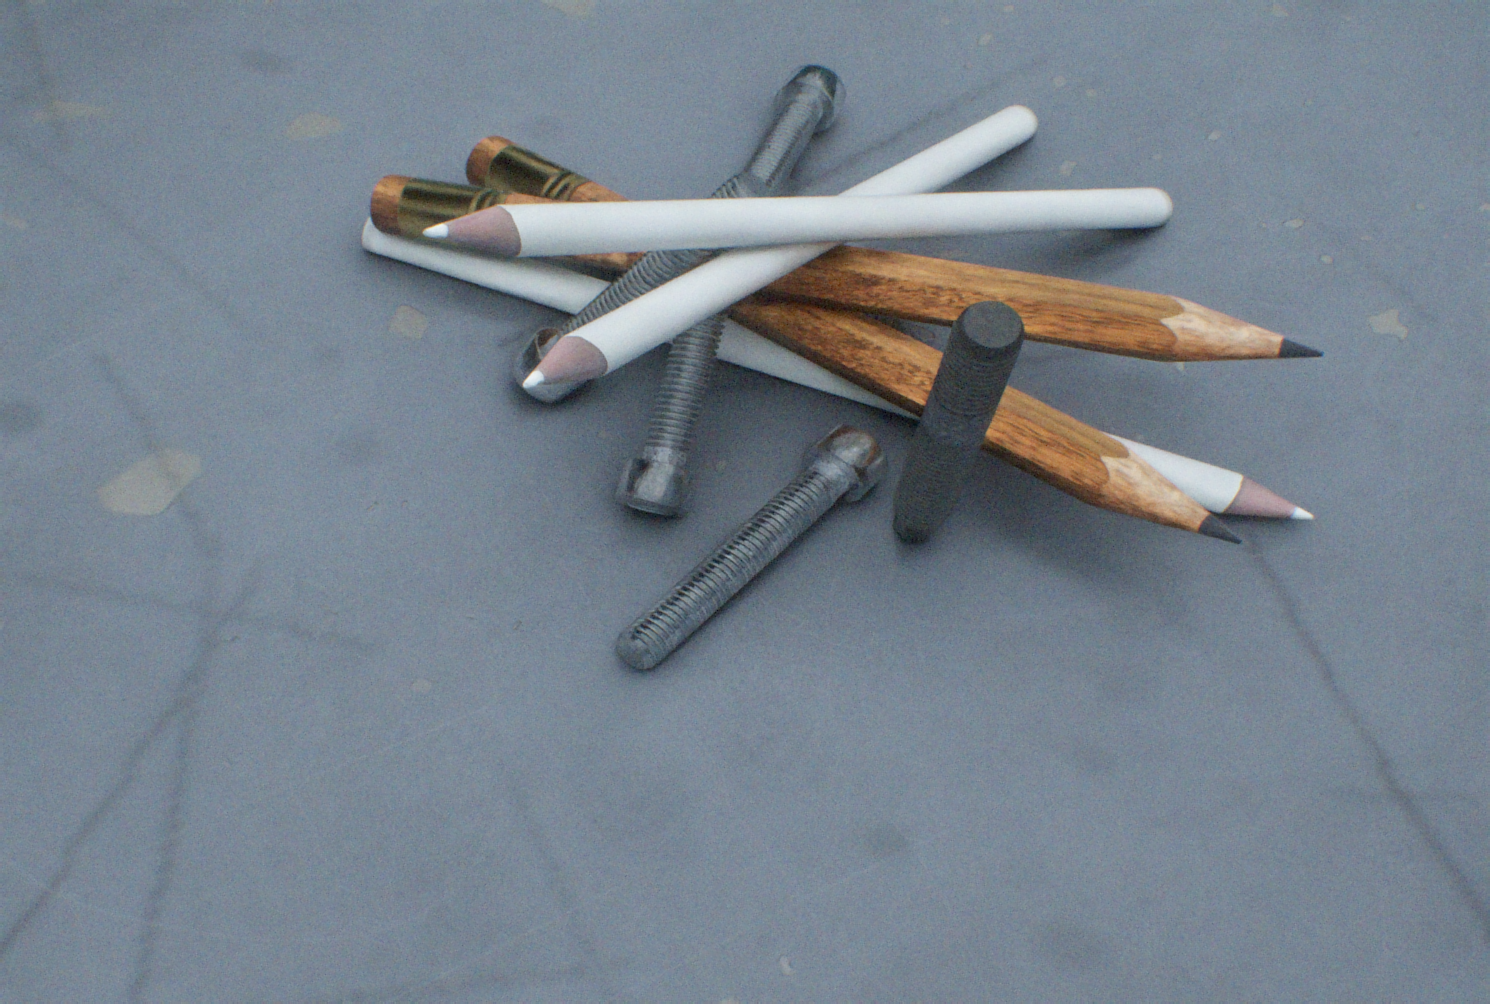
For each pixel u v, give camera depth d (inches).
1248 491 14.67
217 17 18.14
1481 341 16.08
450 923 12.65
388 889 12.79
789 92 17.13
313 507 14.69
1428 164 17.38
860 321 14.95
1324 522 14.87
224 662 13.82
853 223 14.06
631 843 13.04
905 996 12.44
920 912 12.80
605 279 16.22
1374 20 18.60
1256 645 14.16
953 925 12.75
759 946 12.62
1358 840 13.21
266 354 15.61
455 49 17.96
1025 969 12.57
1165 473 14.77
